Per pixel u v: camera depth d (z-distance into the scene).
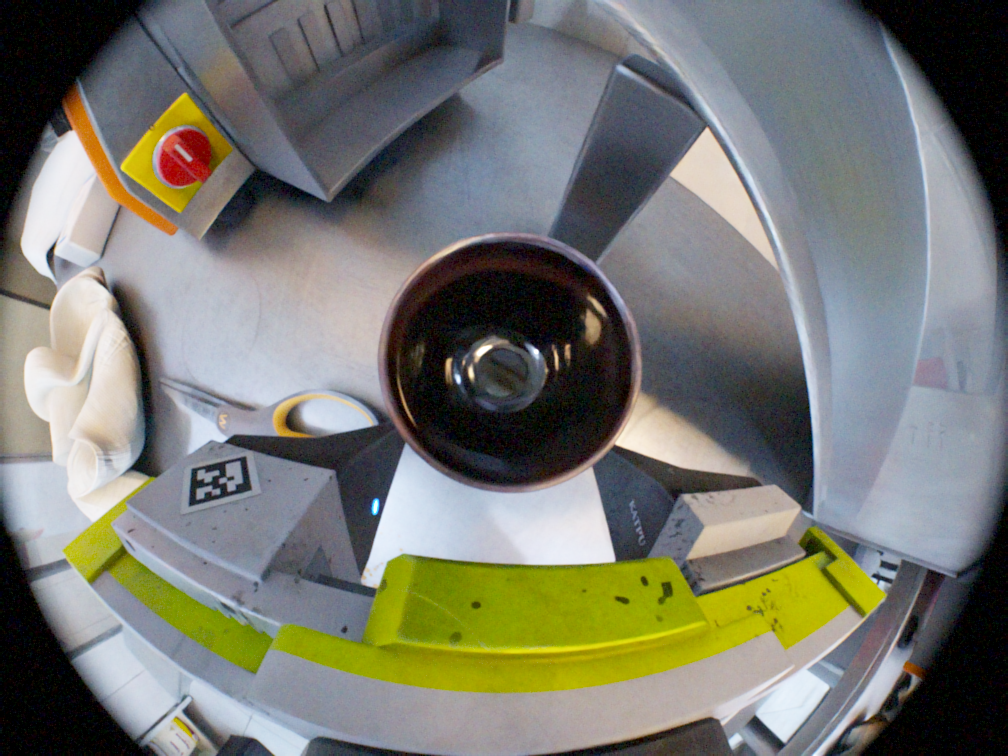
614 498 0.089
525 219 0.174
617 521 0.083
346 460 0.061
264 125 0.079
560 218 0.097
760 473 0.166
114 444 0.091
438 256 0.096
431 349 0.126
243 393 0.148
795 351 0.181
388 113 0.139
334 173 0.132
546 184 0.178
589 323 0.118
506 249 0.104
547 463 0.100
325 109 0.131
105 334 0.104
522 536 0.151
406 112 0.140
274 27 0.066
